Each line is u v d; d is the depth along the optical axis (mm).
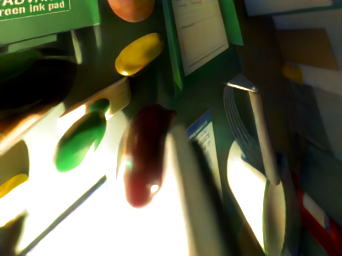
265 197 156
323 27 1565
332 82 1535
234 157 208
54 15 121
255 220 154
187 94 200
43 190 103
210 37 255
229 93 257
